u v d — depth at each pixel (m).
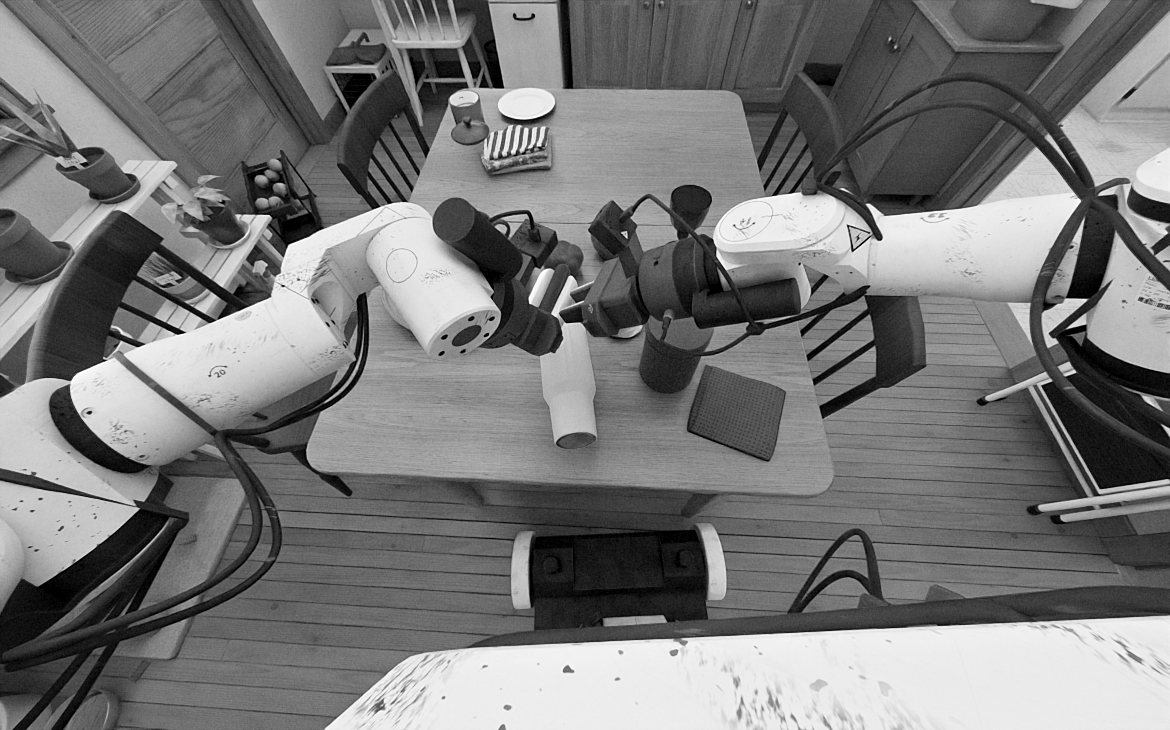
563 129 1.165
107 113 1.372
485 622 1.192
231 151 1.919
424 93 2.699
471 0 2.430
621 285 0.477
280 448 1.010
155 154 1.520
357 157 0.966
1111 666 0.057
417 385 0.755
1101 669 0.057
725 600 1.209
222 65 1.860
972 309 1.730
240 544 1.312
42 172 1.220
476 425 0.713
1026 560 1.248
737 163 1.072
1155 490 1.051
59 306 0.706
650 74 2.315
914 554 1.262
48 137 1.130
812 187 0.332
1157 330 0.220
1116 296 0.232
